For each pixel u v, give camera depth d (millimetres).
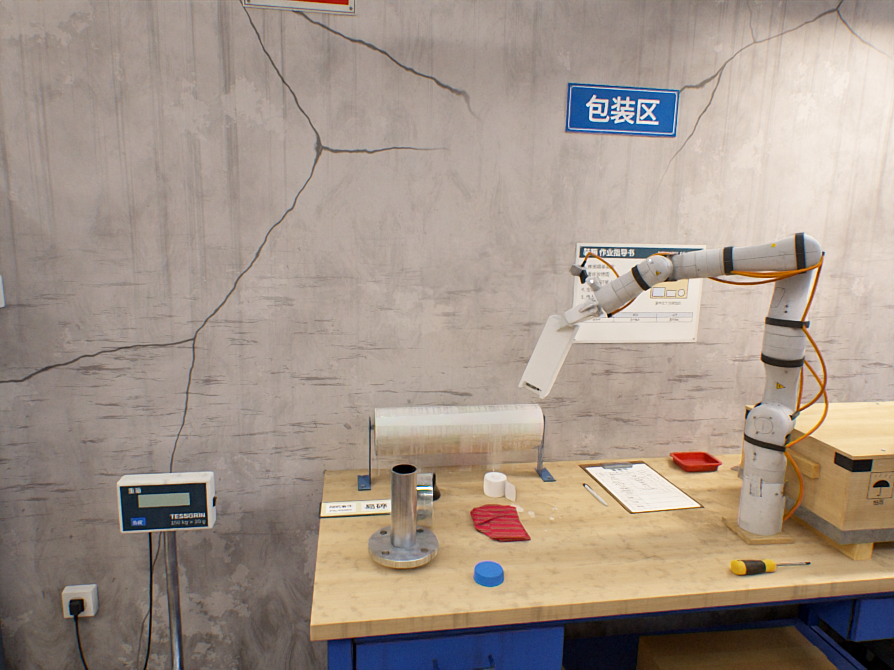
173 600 1664
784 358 1414
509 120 1742
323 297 1750
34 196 1583
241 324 1727
